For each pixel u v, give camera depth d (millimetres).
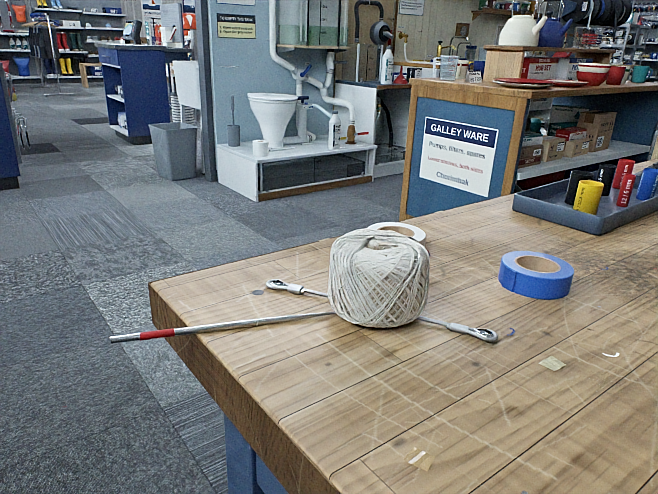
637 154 3038
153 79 5029
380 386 298
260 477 426
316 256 473
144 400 1584
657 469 246
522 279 409
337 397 288
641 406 290
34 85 10176
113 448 1397
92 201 3407
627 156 3085
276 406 279
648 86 2667
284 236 2930
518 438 263
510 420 275
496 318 377
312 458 246
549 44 2493
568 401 291
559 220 578
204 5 3486
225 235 2913
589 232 554
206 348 331
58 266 2456
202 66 3645
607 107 3118
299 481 258
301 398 286
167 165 3896
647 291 428
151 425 1484
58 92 9196
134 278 2365
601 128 2700
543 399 292
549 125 3012
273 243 2825
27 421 1482
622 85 2592
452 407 283
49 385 1635
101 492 1263
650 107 2931
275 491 406
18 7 10090
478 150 2326
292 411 276
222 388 322
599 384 307
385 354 329
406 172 2720
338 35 3862
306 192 3761
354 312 347
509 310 389
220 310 374
